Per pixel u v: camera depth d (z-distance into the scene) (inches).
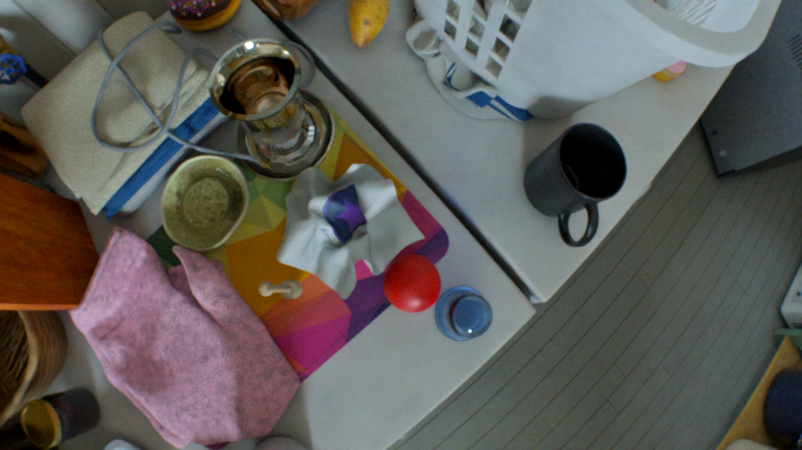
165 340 14.34
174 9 16.52
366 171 16.52
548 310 52.58
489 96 17.76
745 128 48.39
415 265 14.72
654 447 49.20
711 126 56.52
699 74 19.60
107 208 14.46
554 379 50.79
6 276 9.49
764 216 57.59
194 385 13.78
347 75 18.11
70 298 12.37
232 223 15.99
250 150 16.82
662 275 54.33
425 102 18.03
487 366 50.81
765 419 45.83
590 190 16.40
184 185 16.22
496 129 17.97
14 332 14.28
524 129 18.05
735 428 46.24
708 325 53.20
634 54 9.68
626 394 50.71
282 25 19.43
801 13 33.06
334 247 16.18
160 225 16.36
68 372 14.76
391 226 16.27
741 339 52.98
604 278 53.80
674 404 50.59
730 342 52.81
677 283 54.22
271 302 16.00
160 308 14.72
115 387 14.85
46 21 15.97
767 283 55.15
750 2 8.41
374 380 15.67
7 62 13.08
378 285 16.36
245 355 14.43
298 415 15.22
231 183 16.39
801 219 58.20
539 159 15.77
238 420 13.76
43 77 16.66
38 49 16.81
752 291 54.69
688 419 50.16
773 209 58.09
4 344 14.14
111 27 13.74
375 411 15.43
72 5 16.62
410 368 15.83
